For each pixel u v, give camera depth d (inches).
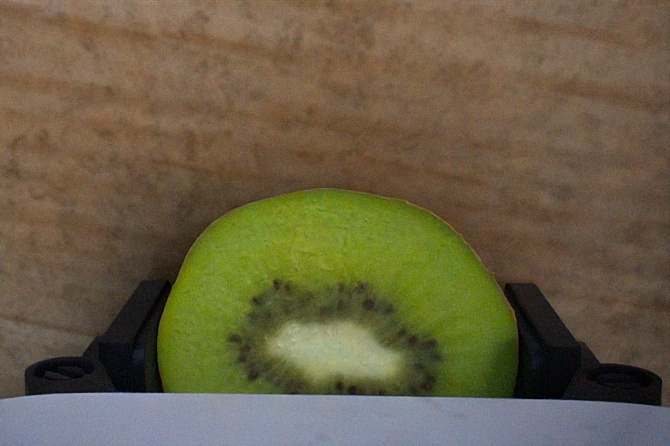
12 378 8.39
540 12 7.03
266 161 7.54
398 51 7.18
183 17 7.14
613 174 7.48
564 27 7.06
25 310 8.13
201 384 6.67
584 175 7.49
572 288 7.87
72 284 8.02
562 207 7.60
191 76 7.31
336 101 7.34
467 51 7.16
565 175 7.50
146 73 7.31
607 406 4.68
